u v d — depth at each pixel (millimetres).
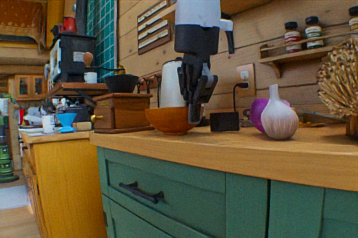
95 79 1421
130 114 580
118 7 1478
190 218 359
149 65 1212
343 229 183
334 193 185
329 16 527
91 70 1551
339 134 288
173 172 372
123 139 465
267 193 244
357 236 171
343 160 165
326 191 192
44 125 1238
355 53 185
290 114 262
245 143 265
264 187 245
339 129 359
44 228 984
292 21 614
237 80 785
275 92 274
